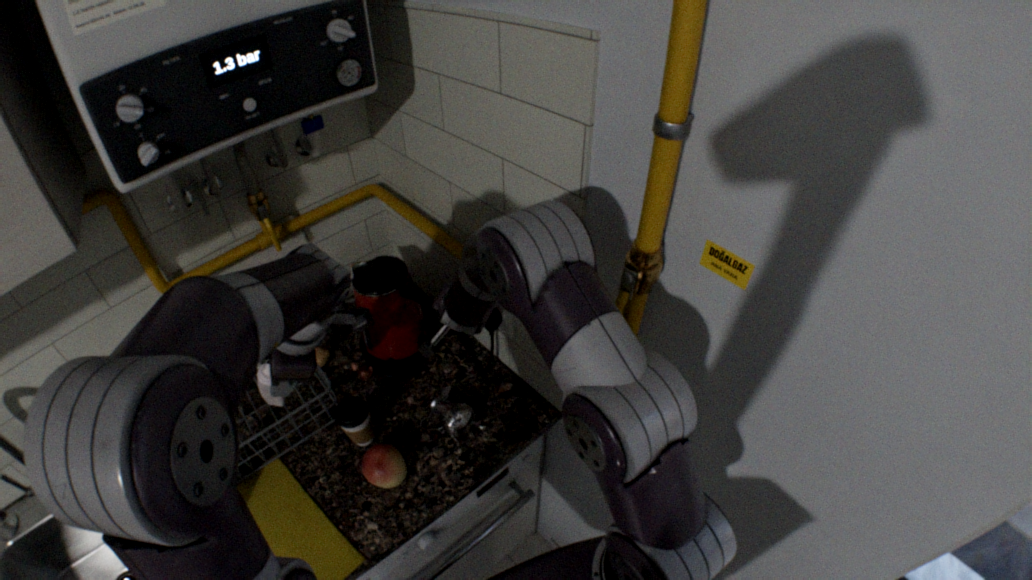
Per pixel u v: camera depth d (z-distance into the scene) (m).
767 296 0.441
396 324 0.925
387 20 0.703
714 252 0.468
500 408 0.928
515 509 0.976
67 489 0.134
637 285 0.509
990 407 0.284
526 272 0.367
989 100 0.208
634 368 0.355
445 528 0.899
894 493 0.399
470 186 0.766
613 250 0.592
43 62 0.462
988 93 0.206
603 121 0.498
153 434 0.150
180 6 0.394
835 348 0.400
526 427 0.895
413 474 0.820
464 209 0.819
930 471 0.354
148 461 0.145
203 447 0.179
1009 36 0.178
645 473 0.348
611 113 0.484
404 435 0.882
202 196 0.774
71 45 0.329
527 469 1.056
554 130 0.553
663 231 0.512
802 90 0.317
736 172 0.404
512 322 0.882
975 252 0.258
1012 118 0.200
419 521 0.752
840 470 0.452
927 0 0.210
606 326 0.364
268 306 0.282
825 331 0.402
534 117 0.568
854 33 0.262
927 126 0.252
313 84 0.553
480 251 0.404
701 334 0.540
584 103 0.495
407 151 0.879
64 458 0.134
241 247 0.851
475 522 1.016
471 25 0.563
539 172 0.615
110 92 0.379
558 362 0.372
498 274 0.389
